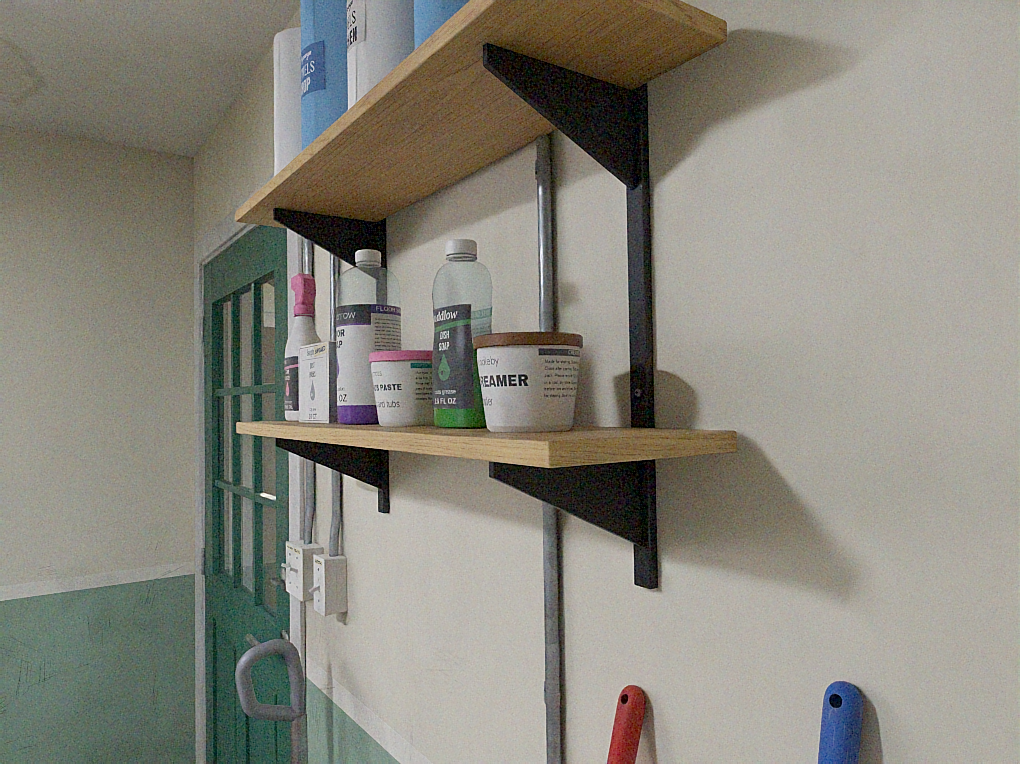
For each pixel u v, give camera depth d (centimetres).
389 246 122.0
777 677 59.7
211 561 233.2
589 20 58.5
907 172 51.1
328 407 102.6
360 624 131.8
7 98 206.5
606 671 76.9
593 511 67.1
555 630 82.4
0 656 221.0
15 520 224.3
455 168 95.2
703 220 66.2
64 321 233.5
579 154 80.9
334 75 100.2
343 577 136.7
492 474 61.0
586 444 51.6
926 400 50.0
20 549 224.8
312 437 89.3
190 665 251.9
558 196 84.0
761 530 61.0
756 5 61.5
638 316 71.4
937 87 49.4
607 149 69.6
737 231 63.1
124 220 244.4
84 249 237.3
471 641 99.7
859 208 54.0
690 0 67.6
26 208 228.5
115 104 211.7
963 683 48.0
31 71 190.2
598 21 58.7
